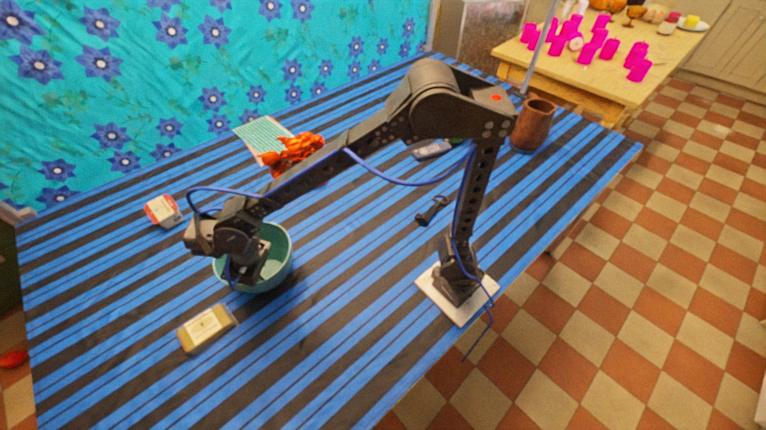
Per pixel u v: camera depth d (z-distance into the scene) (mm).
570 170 1079
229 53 1073
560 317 1541
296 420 621
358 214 959
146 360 694
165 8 894
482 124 362
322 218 950
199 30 978
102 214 966
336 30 1288
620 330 1498
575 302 1590
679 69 3021
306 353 701
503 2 2047
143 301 783
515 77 1814
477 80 399
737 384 1348
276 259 850
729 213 1956
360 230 920
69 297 791
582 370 1387
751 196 2047
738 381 1355
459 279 682
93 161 997
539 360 1415
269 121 1254
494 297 784
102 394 652
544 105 1067
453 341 716
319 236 907
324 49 1302
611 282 1659
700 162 2262
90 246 890
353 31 1343
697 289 1631
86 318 756
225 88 1132
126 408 636
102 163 1016
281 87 1275
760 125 2545
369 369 679
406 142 391
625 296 1609
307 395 648
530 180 1049
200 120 1140
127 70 920
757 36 2527
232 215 490
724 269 1705
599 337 1478
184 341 689
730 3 2548
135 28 877
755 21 2494
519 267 838
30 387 1358
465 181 460
